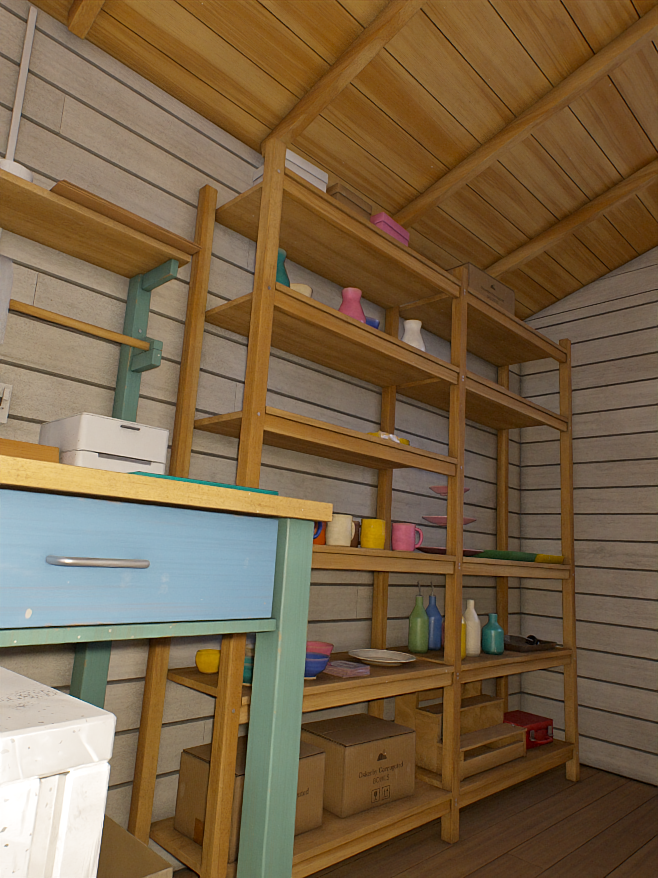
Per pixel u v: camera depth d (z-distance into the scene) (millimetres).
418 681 1781
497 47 1787
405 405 2429
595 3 1717
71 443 1163
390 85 1843
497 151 2060
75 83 1554
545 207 2444
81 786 207
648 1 1738
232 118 1862
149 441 1240
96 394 1516
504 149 2057
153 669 1517
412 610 2175
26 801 194
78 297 1506
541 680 2813
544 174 2276
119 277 1590
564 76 1911
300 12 1612
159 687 1520
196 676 1508
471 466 2742
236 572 889
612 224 2604
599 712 2618
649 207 2542
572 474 2669
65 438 1188
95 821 210
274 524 949
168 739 1572
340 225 1724
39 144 1474
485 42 1768
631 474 2693
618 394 2794
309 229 1831
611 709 2587
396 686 1708
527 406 2439
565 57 1852
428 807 1748
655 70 1946
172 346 1684
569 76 1907
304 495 1990
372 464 2141
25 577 684
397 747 1765
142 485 767
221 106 1820
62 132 1517
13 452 1114
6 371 1372
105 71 1620
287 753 919
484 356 2845
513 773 2107
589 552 2761
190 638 1643
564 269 2849
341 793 1614
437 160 2134
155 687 1513
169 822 1520
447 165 2162
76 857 204
